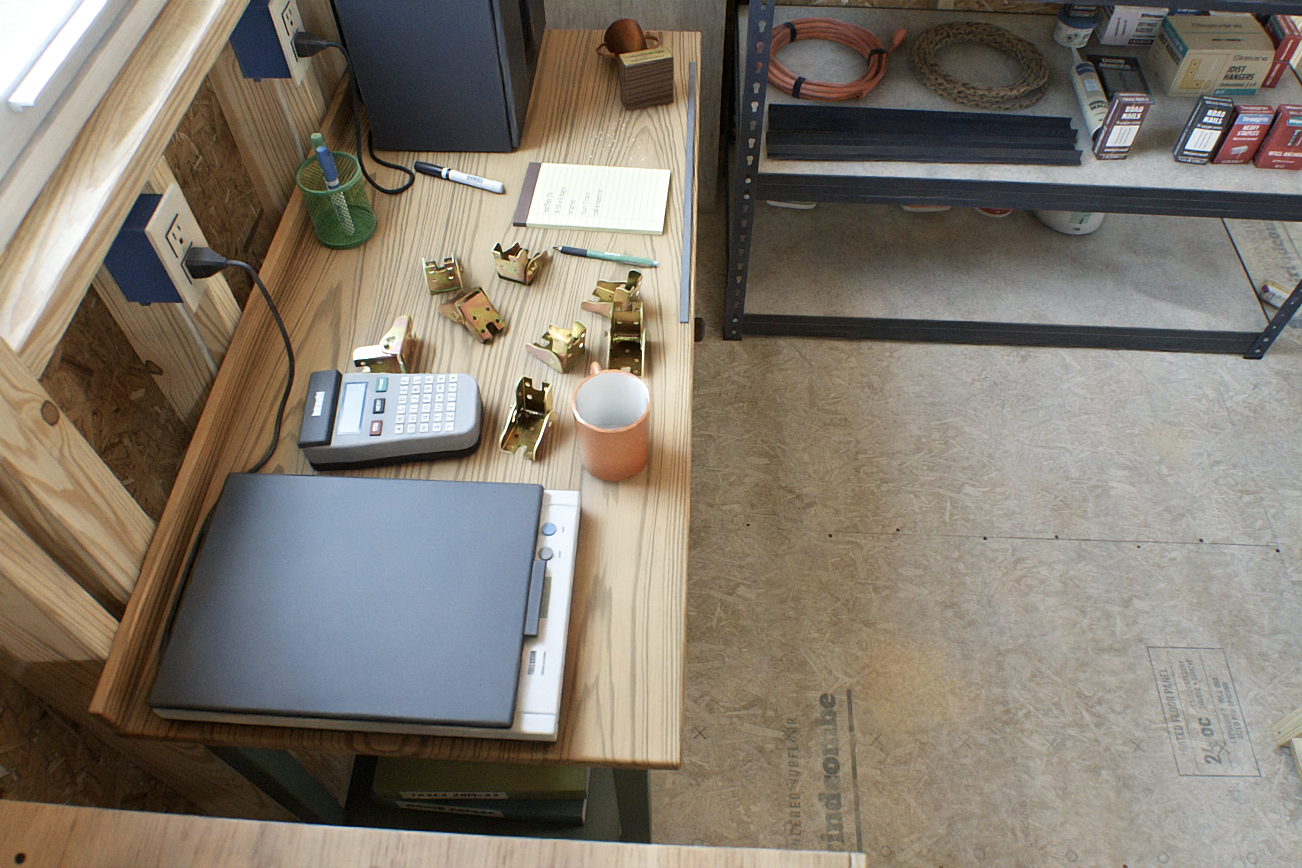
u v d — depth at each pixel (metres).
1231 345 2.062
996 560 1.797
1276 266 2.263
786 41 1.995
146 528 0.934
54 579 0.791
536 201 1.283
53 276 0.784
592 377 0.989
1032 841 1.496
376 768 1.289
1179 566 1.784
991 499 1.878
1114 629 1.710
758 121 1.660
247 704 0.835
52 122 0.844
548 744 0.859
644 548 0.978
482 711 0.831
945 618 1.728
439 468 1.038
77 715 1.017
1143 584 1.763
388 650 0.865
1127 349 2.107
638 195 1.289
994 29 1.990
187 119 1.239
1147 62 1.962
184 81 0.970
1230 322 2.046
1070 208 1.780
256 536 0.936
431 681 0.847
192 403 1.221
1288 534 1.822
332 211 1.279
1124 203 1.764
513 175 1.329
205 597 0.897
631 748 0.856
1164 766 1.562
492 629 0.877
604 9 2.027
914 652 1.688
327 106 1.502
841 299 2.091
